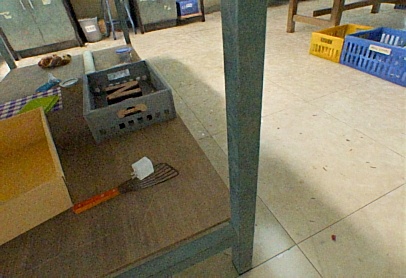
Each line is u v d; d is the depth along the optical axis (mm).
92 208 572
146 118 828
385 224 675
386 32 1590
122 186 613
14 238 524
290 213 738
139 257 462
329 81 1443
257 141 356
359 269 587
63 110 1026
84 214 560
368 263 596
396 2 2517
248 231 497
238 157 360
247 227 486
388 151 910
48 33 2655
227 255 653
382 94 1257
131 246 482
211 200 557
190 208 545
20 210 494
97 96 1096
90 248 487
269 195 803
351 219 699
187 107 1357
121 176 654
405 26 2221
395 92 1261
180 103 1403
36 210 520
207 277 611
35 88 1285
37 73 1503
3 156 784
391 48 1295
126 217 542
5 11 2408
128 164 692
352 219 699
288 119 1157
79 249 488
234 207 460
